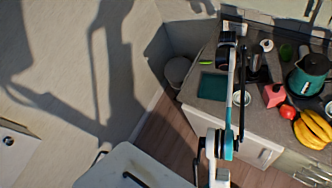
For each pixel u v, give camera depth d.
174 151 2.244
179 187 0.614
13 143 1.026
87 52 1.437
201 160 2.149
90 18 1.359
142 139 2.372
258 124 1.261
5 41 1.021
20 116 1.218
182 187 0.614
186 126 2.307
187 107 1.461
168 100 2.462
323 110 1.205
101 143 1.931
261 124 1.257
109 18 1.484
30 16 1.071
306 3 0.765
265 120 1.259
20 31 1.058
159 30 2.026
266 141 1.271
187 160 2.181
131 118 2.190
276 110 1.264
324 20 0.786
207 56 1.497
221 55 1.010
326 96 1.227
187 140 2.252
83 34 1.360
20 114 1.214
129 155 0.678
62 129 1.503
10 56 1.063
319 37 1.304
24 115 1.235
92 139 1.808
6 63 1.060
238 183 2.001
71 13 1.242
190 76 1.474
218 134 0.829
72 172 1.754
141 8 1.712
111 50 1.611
